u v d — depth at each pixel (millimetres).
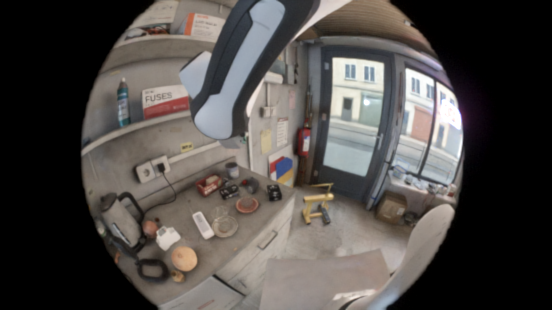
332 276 260
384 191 1393
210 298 287
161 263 214
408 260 56
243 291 512
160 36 192
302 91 1557
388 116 1146
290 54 1140
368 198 1578
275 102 1155
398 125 1081
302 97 1595
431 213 64
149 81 345
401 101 940
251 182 664
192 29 281
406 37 412
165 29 212
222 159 835
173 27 298
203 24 301
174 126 523
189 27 267
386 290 52
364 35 849
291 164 1692
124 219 212
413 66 689
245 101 141
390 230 1055
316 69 1486
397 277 53
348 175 1706
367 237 1082
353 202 1683
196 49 386
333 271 276
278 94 1160
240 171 850
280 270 303
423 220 73
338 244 1094
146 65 297
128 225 221
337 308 118
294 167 1914
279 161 1450
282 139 1416
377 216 1286
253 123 996
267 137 1186
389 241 916
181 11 265
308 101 1664
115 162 282
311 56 1445
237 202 568
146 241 276
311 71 1537
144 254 220
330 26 904
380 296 51
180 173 602
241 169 874
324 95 1580
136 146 374
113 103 221
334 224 1364
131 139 346
